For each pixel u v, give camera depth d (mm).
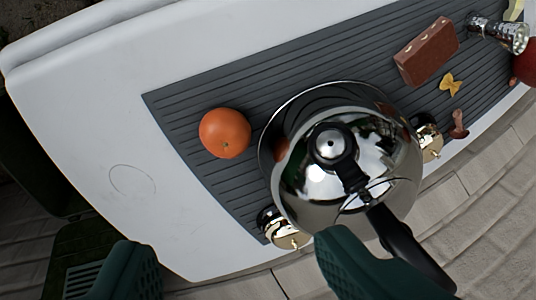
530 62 414
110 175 154
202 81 209
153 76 185
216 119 194
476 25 363
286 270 316
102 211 141
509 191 475
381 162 201
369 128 219
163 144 192
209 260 221
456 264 335
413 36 331
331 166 153
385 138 217
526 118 645
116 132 163
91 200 134
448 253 364
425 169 412
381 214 152
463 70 402
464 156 559
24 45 112
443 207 462
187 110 202
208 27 209
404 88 339
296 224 184
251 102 236
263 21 236
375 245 389
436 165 428
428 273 115
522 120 638
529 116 650
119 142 164
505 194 468
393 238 134
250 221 249
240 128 203
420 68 321
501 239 364
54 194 211
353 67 294
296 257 345
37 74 109
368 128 218
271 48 242
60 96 125
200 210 216
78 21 154
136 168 174
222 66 218
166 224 190
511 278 274
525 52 428
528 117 648
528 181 483
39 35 125
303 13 256
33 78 106
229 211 233
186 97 200
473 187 503
